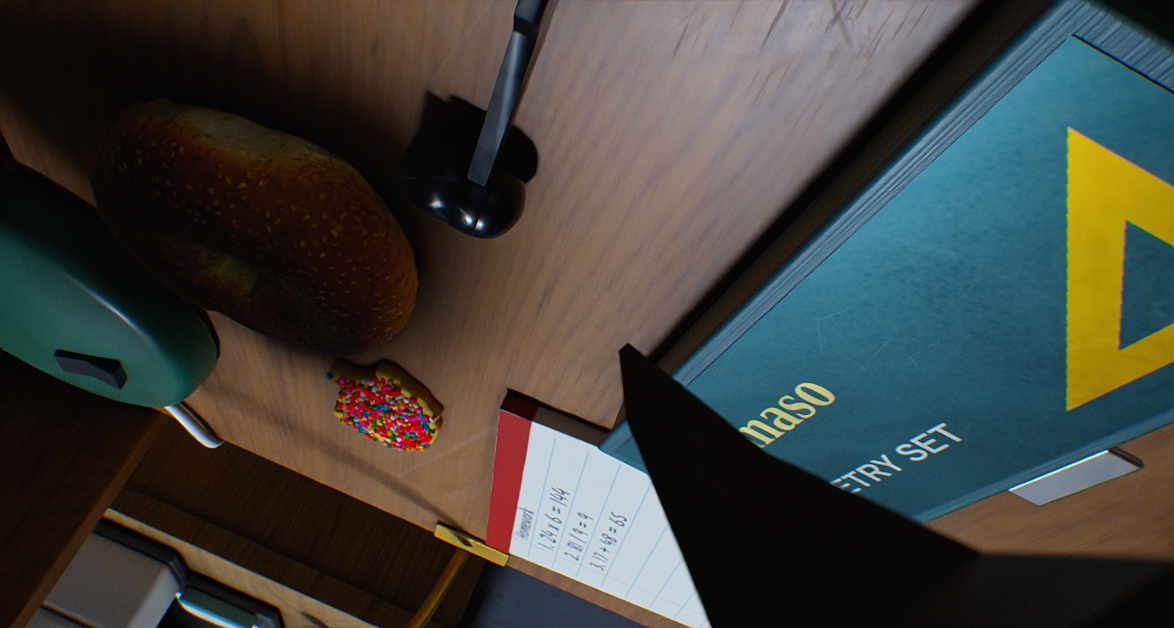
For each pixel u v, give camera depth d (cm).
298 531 77.8
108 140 25.6
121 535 77.5
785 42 17.6
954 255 17.3
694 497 7.5
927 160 15.8
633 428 9.1
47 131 30.2
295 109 24.6
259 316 29.8
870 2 16.3
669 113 20.0
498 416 35.1
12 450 47.6
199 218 24.6
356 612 74.7
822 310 19.9
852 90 17.9
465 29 20.2
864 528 5.8
